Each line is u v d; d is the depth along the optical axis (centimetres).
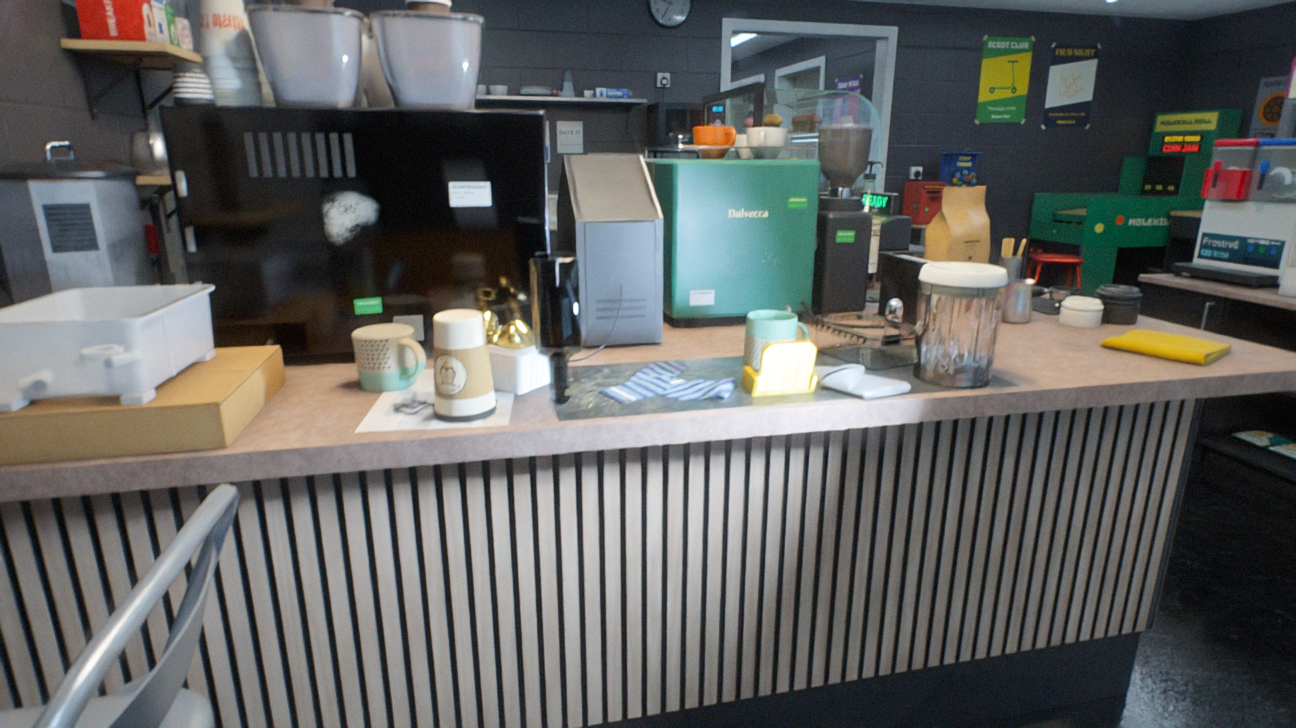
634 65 474.6
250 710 124.0
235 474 92.1
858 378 116.3
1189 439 158.1
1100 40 547.9
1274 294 281.8
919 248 223.1
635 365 130.2
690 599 139.0
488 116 124.3
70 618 112.9
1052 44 539.6
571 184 141.8
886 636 153.0
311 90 120.3
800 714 154.5
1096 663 171.7
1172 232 529.6
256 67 125.6
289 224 121.6
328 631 124.4
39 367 105.0
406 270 127.9
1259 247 299.7
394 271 127.5
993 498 151.3
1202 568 231.7
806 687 152.9
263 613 120.0
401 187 124.1
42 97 143.5
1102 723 167.8
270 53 116.7
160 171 164.1
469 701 133.6
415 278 128.7
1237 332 296.7
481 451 98.9
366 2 429.7
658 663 141.2
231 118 115.5
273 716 125.3
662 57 477.3
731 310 158.9
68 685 41.9
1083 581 162.1
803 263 159.9
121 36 153.3
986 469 147.3
